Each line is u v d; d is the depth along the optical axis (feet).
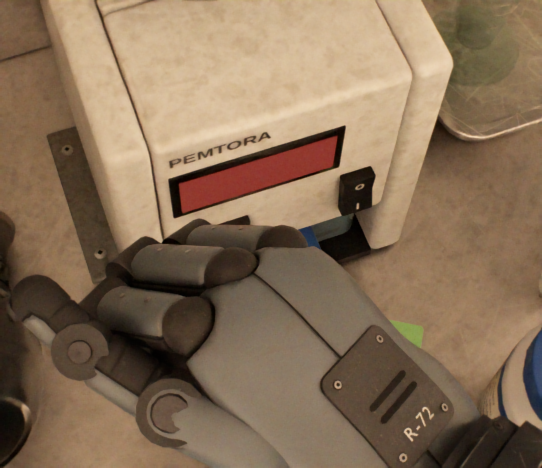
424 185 1.938
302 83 1.341
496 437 1.039
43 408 1.728
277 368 1.029
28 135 1.963
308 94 1.334
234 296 1.050
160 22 1.378
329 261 1.125
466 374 1.776
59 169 1.917
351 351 1.064
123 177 1.315
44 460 1.689
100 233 1.861
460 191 1.934
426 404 1.074
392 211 1.723
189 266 1.105
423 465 1.051
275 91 1.334
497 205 1.923
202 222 1.246
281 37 1.373
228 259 1.076
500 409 1.526
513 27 2.096
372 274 1.854
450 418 1.084
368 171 1.536
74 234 1.873
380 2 1.411
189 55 1.356
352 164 1.517
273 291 1.063
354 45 1.370
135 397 1.056
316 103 1.333
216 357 1.026
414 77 1.373
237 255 1.081
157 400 1.049
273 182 1.465
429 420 1.067
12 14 1.930
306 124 1.364
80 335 1.052
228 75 1.343
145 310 1.072
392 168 1.591
